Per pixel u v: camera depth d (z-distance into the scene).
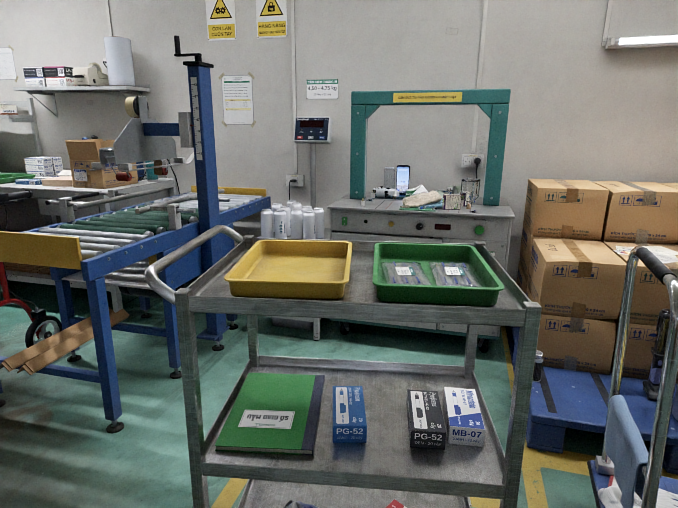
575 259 1.901
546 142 2.600
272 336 2.614
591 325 1.919
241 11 2.873
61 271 2.220
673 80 2.375
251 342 1.313
